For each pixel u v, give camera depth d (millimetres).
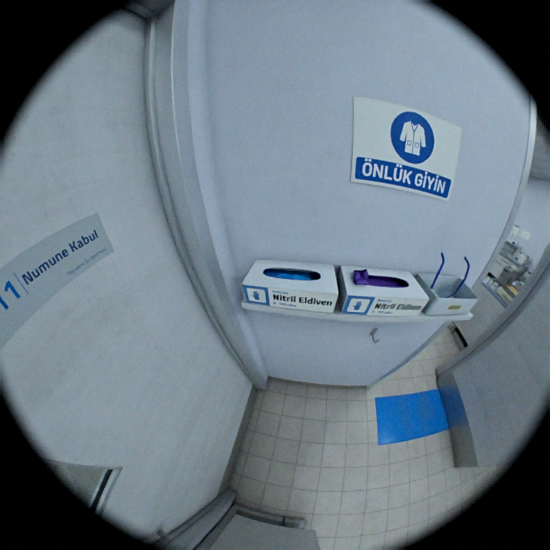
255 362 812
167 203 262
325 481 456
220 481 369
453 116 114
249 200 368
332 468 537
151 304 262
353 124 215
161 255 287
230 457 539
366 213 321
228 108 235
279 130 257
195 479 229
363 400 971
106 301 161
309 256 427
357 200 310
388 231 329
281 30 98
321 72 159
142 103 130
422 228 294
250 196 361
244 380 837
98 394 105
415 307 290
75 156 70
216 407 492
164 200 259
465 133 121
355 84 160
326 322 580
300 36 105
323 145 259
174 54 84
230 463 524
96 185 120
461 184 193
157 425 203
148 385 220
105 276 161
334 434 772
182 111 173
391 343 594
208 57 145
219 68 168
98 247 145
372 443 633
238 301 562
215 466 377
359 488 349
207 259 355
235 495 363
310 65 152
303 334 664
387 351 642
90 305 131
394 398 901
